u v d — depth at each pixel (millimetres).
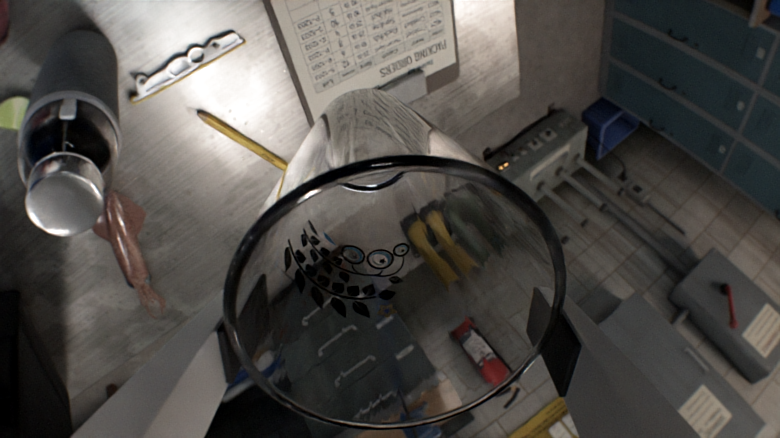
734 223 2024
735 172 1761
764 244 1889
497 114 2099
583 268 2204
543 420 1820
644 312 1804
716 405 1450
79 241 443
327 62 470
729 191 2139
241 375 1940
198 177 483
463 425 1913
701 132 1851
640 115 2211
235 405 2201
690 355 1614
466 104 636
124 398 73
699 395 1503
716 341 1698
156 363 85
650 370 1648
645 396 76
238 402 2196
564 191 2519
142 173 440
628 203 2332
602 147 2561
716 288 1728
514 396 1858
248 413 2275
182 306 596
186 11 361
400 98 543
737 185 1787
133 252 471
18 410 324
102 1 314
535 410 1868
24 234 397
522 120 2238
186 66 390
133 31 346
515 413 1890
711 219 2090
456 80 595
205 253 559
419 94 555
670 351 1660
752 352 1501
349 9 441
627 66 2087
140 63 368
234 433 2221
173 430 76
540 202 2528
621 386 80
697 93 1746
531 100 2170
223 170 495
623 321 1818
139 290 514
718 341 1683
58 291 464
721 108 1655
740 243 1949
